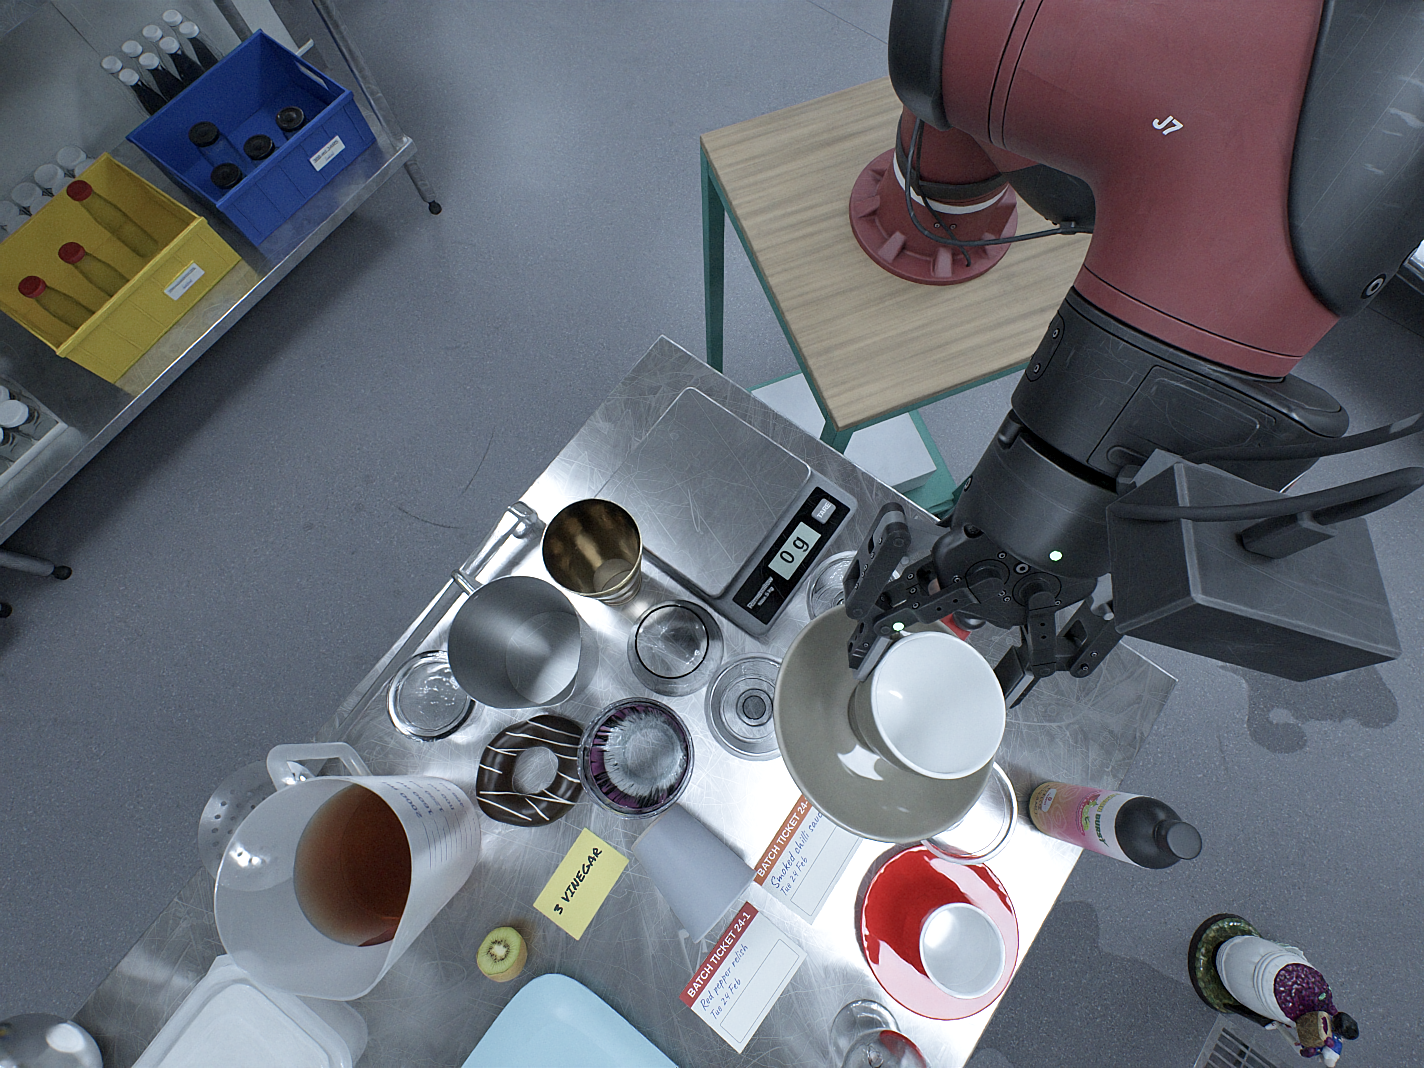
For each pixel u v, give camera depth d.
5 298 1.556
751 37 2.154
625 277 1.919
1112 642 0.357
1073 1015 1.439
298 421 1.802
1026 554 0.303
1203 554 0.193
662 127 2.059
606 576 0.766
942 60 0.259
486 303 1.897
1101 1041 1.426
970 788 0.437
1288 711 1.605
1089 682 0.741
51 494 1.525
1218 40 0.208
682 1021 0.656
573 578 0.693
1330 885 1.506
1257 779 1.564
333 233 1.958
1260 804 1.550
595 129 2.057
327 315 1.887
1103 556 0.298
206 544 1.712
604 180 2.008
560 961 0.669
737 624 0.747
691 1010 0.658
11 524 1.492
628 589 0.681
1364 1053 1.421
